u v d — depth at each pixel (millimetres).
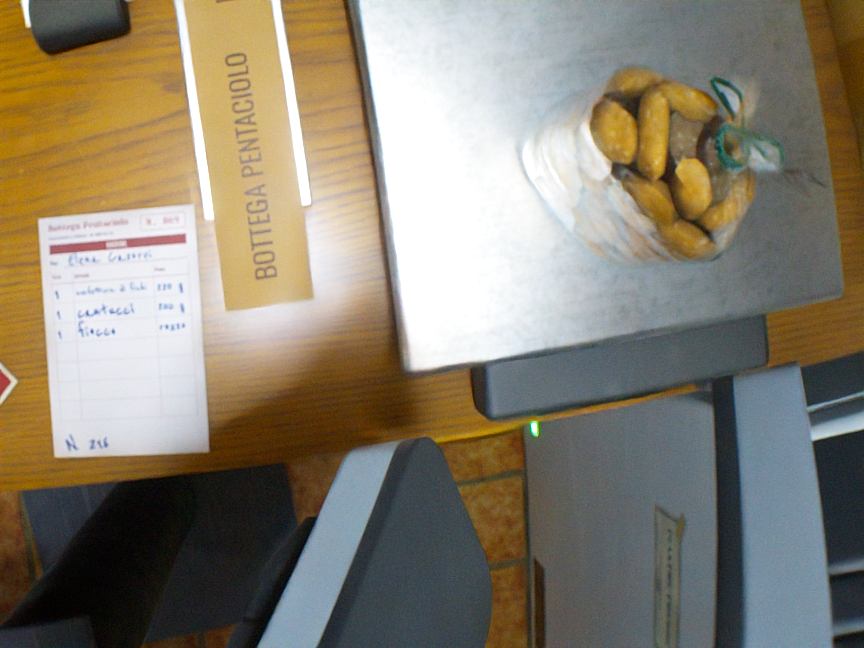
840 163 429
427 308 422
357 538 58
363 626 53
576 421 1000
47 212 540
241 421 518
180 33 445
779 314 443
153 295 526
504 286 414
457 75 416
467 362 419
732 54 382
